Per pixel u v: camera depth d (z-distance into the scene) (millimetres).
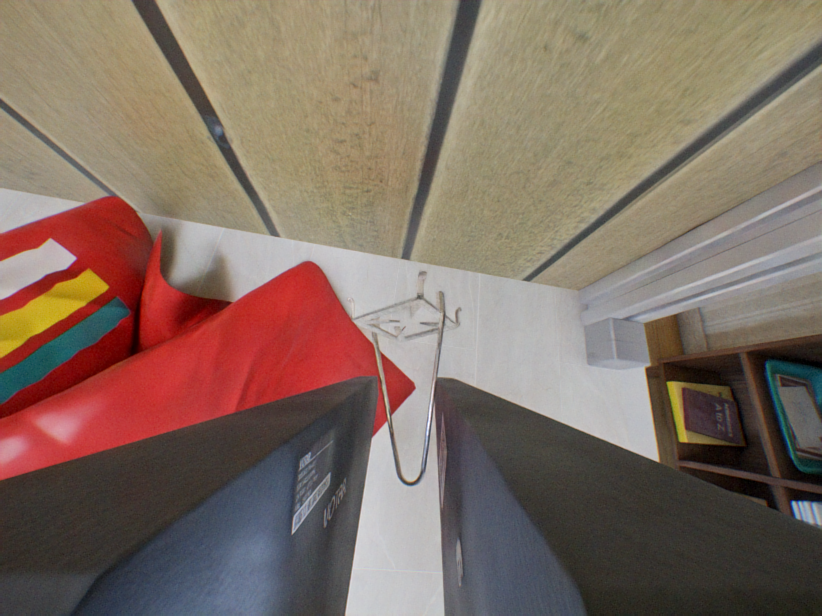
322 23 113
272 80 136
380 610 197
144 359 137
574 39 109
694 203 178
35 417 108
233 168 194
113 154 195
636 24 103
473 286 290
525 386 265
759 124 130
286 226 255
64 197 251
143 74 141
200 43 125
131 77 143
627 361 251
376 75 129
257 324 175
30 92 157
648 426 275
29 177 230
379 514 215
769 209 159
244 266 260
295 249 273
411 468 228
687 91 121
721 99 123
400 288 277
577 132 144
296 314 200
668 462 1155
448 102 137
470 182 182
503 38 111
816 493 773
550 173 169
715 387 1109
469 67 122
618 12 101
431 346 263
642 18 102
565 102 131
